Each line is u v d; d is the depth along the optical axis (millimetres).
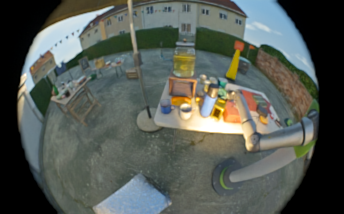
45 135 1002
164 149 1239
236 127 606
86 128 1423
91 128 1433
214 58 4142
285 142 127
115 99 1991
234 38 3911
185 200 750
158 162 1112
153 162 1110
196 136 1360
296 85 1085
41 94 1396
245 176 529
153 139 1345
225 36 4049
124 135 1379
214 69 3068
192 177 957
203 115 671
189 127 644
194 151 1202
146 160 1126
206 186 850
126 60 4057
